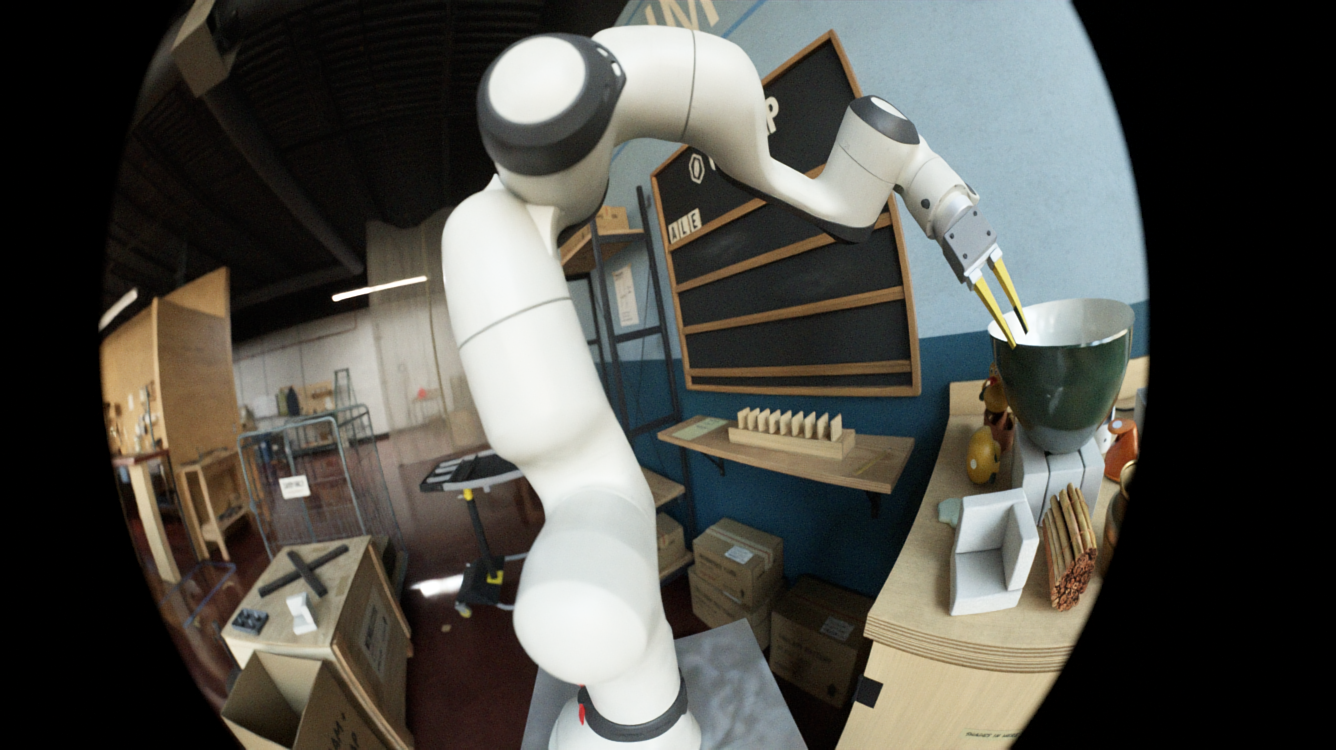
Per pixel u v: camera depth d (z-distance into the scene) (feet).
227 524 3.966
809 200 1.166
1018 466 0.642
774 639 2.750
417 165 14.815
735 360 3.957
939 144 1.516
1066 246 0.625
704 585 3.904
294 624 1.403
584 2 5.925
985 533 0.560
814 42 2.149
